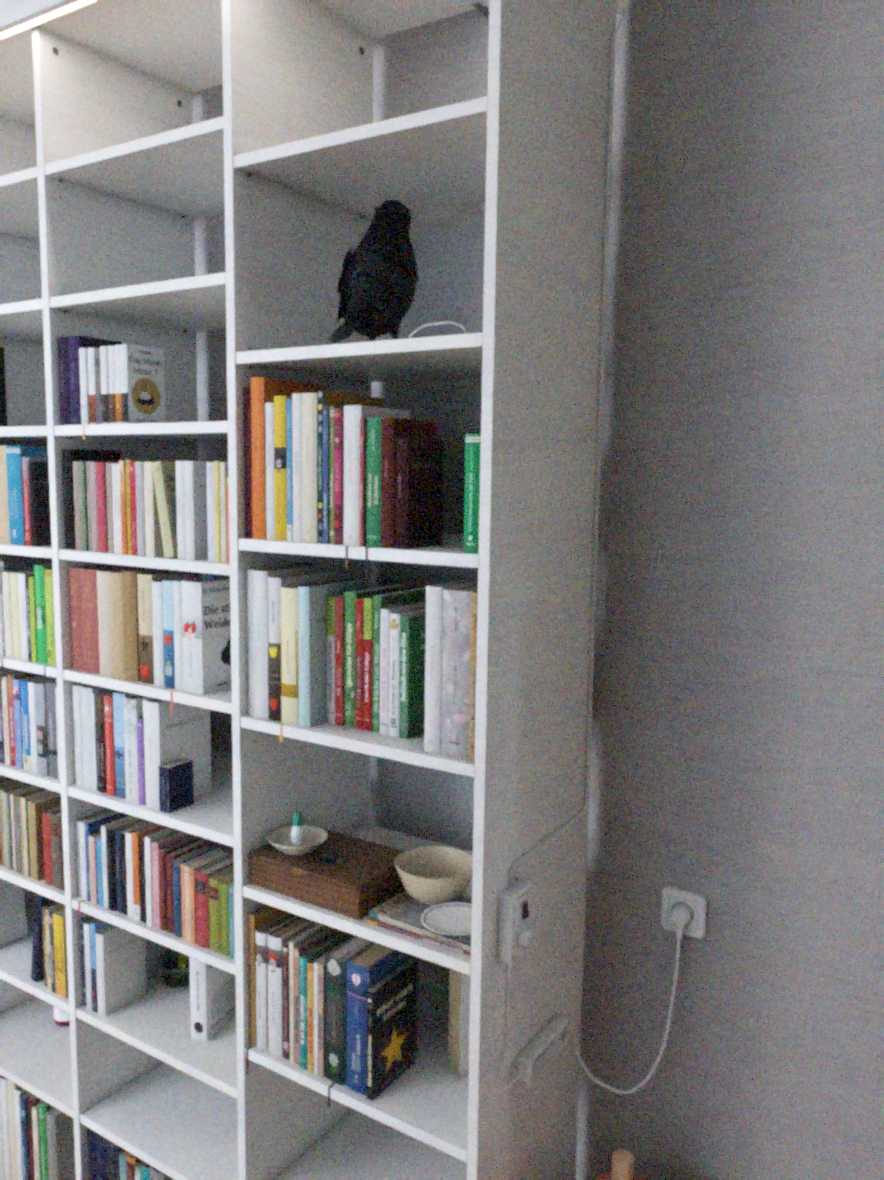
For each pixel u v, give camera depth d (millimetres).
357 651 1628
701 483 1640
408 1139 2021
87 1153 2152
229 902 1803
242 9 1587
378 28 1828
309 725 1652
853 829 1559
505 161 1343
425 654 1615
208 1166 1970
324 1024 1705
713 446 1623
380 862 1722
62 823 2047
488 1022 1514
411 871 1716
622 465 1716
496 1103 1561
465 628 1457
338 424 1547
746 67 1533
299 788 1873
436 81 1847
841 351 1498
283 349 1577
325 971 1691
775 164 1524
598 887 1827
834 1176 1633
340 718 1662
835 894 1585
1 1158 2354
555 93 1450
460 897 1684
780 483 1568
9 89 2146
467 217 1839
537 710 1570
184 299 1792
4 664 2110
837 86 1464
